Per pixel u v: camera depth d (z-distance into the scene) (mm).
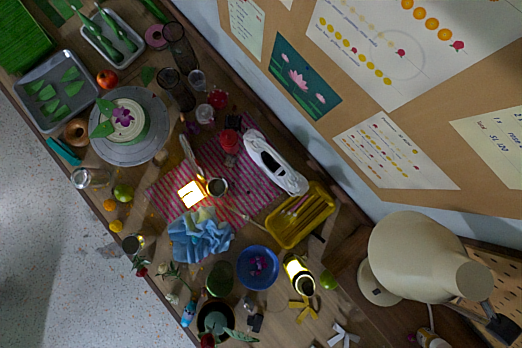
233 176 818
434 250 275
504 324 261
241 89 846
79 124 820
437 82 241
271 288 774
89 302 1578
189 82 802
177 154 835
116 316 1565
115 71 877
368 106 355
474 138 251
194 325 762
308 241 792
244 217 795
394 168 413
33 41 866
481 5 173
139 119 741
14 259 1618
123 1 914
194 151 749
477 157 264
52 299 1583
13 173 1696
